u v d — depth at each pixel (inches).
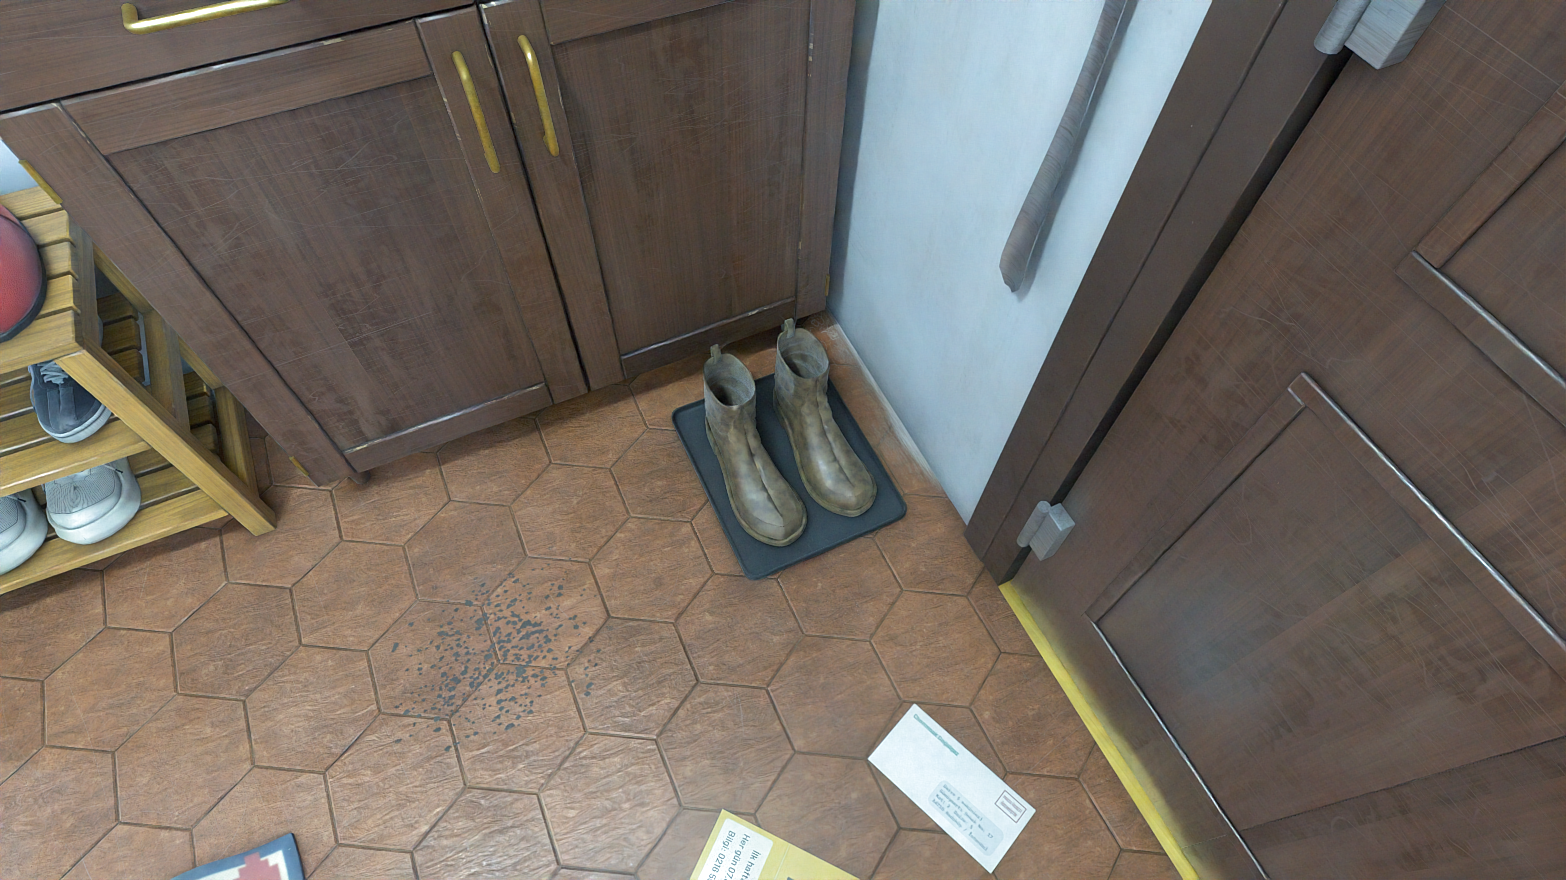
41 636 52.04
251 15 31.28
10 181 44.43
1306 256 26.69
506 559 55.38
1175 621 39.84
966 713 50.89
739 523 56.76
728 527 56.74
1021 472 46.63
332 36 33.25
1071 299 38.16
